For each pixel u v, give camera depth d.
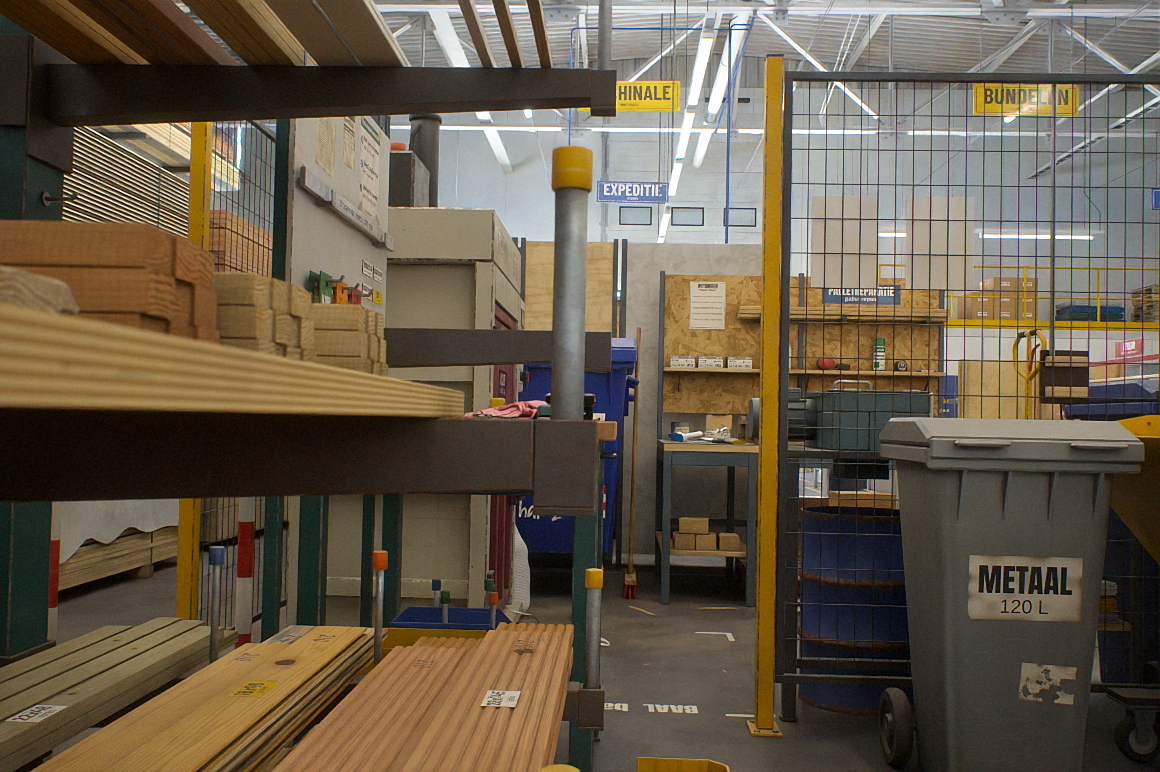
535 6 1.476
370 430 0.715
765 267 3.010
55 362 0.227
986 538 2.370
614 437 2.088
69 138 1.841
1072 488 2.358
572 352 0.731
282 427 0.717
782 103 3.025
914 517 2.567
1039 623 2.373
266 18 1.604
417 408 0.635
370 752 1.202
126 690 1.551
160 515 5.648
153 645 1.764
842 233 3.031
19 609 1.732
